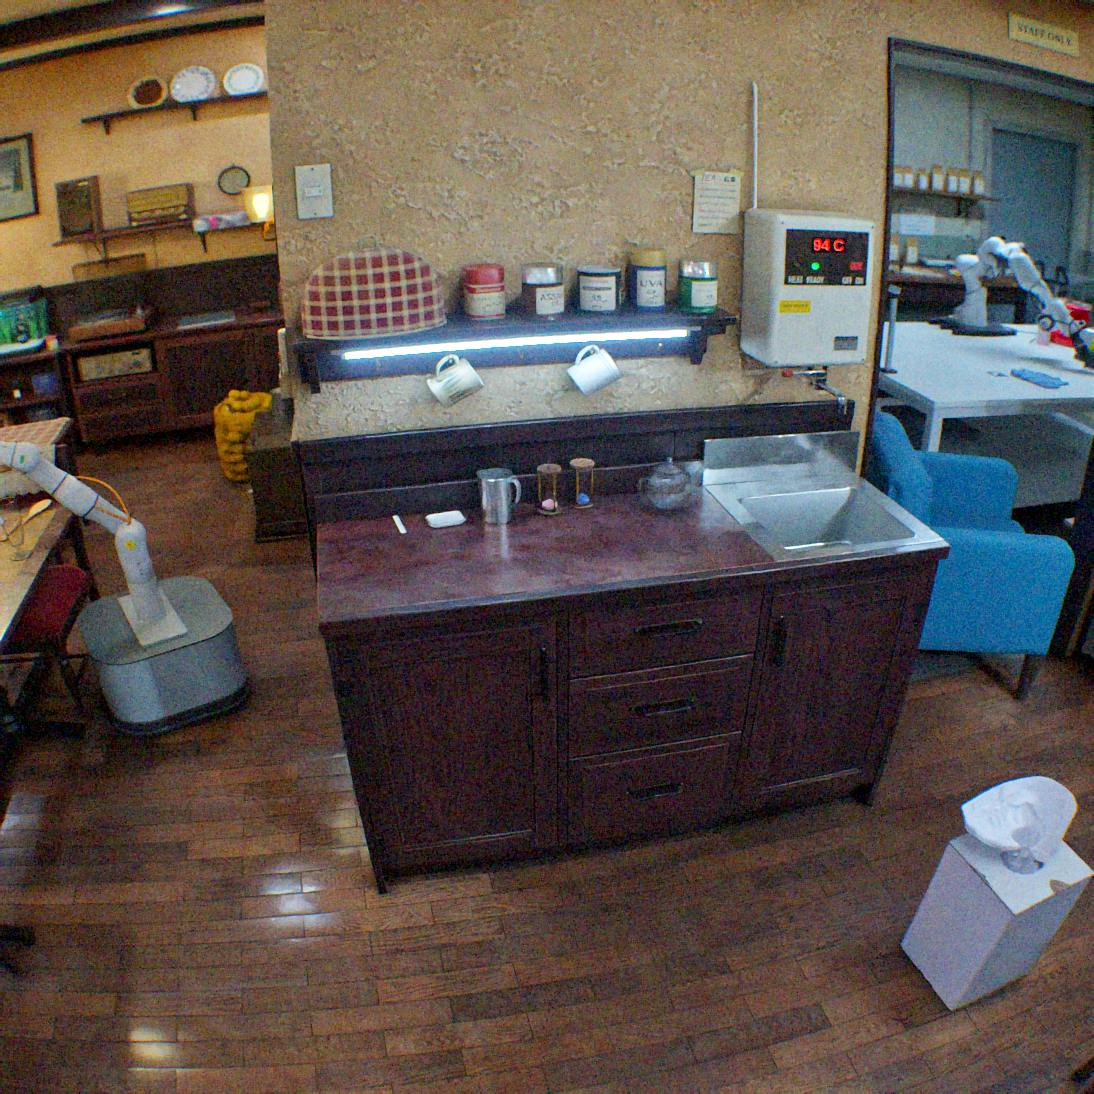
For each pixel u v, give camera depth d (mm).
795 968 1775
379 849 1948
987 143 5297
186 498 4239
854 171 1840
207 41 4179
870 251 1772
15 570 2259
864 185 1861
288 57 1510
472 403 1955
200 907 1962
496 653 1750
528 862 2132
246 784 2392
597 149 1727
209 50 4210
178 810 2280
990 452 3999
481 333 1709
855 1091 1447
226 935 1886
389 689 1748
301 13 1467
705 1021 1663
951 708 2606
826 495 2105
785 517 2112
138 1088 1454
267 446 3616
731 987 1743
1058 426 4386
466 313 1783
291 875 2081
